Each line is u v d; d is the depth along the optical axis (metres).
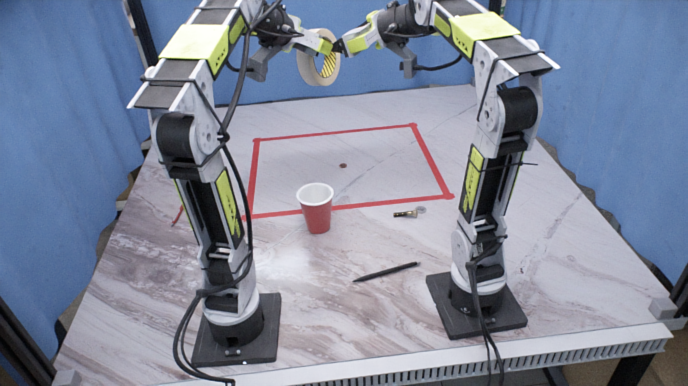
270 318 0.836
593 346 0.777
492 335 0.801
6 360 0.713
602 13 0.982
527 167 1.198
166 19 1.396
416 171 1.210
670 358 0.982
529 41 0.594
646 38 0.876
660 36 0.828
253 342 0.797
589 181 1.109
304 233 1.039
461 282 0.791
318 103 1.561
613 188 1.013
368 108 1.512
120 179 1.192
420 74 1.601
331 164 1.258
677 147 0.814
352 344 0.801
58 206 0.879
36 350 0.713
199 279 0.943
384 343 0.800
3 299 0.709
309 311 0.863
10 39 0.811
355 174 1.213
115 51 1.261
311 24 1.453
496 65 0.570
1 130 0.742
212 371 0.774
